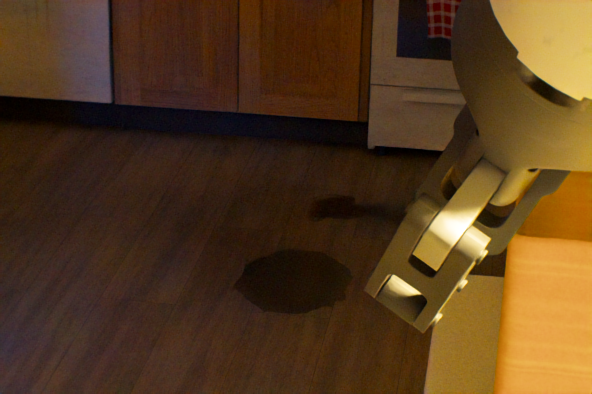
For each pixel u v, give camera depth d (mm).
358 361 3007
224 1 3973
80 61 4121
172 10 4009
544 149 393
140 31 4051
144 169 3983
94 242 3528
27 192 3812
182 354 3018
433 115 3974
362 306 3241
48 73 4152
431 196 450
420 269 424
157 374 2937
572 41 345
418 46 4117
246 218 3685
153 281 3335
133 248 3501
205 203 3770
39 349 3022
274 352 3035
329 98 4048
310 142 4207
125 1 4018
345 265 3438
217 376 2936
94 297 3252
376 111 3995
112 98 4167
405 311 447
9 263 3406
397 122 3999
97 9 4047
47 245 3505
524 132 391
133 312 3189
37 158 4043
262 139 4222
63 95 4174
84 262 3421
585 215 824
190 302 3241
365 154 4127
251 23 3988
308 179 3940
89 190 3834
